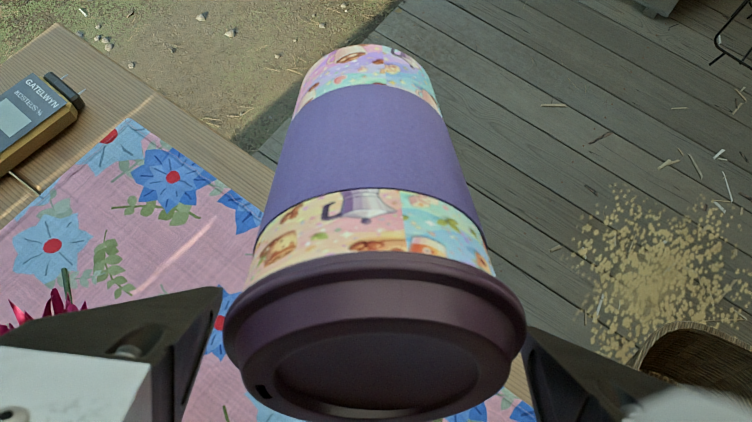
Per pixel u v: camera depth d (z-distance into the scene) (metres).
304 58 1.642
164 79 1.585
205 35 1.658
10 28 1.630
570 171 1.531
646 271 1.417
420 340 0.146
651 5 1.733
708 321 1.373
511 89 1.634
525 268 1.409
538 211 1.476
